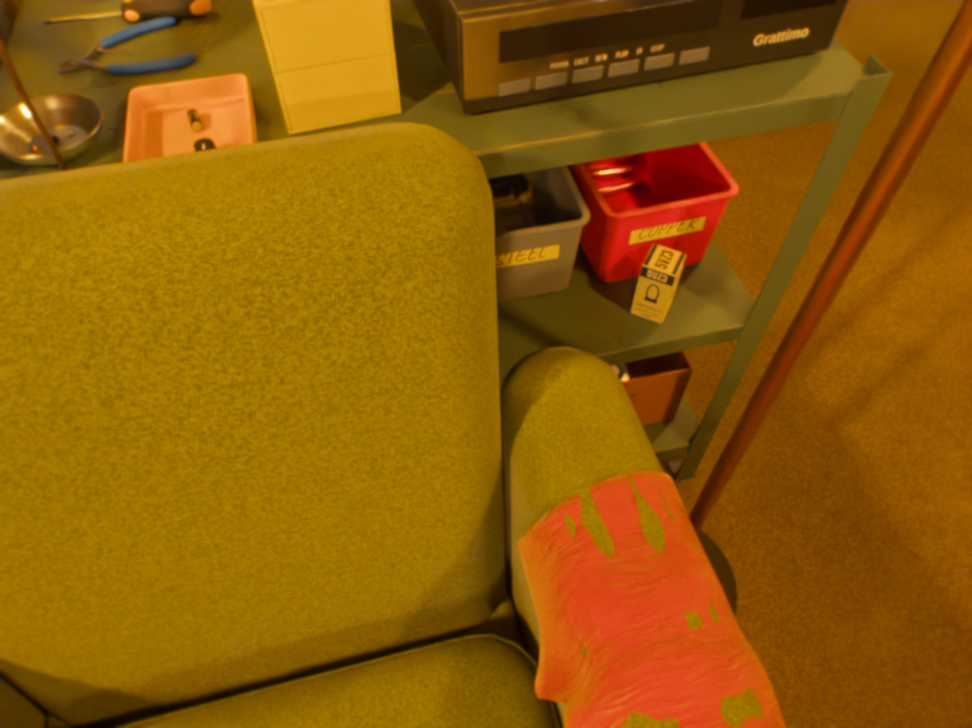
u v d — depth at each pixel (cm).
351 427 53.0
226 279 42.3
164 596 61.6
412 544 65.3
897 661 105.1
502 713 63.7
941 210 165.6
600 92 65.0
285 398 49.4
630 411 65.3
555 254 87.5
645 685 49.1
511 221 102.5
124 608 61.3
